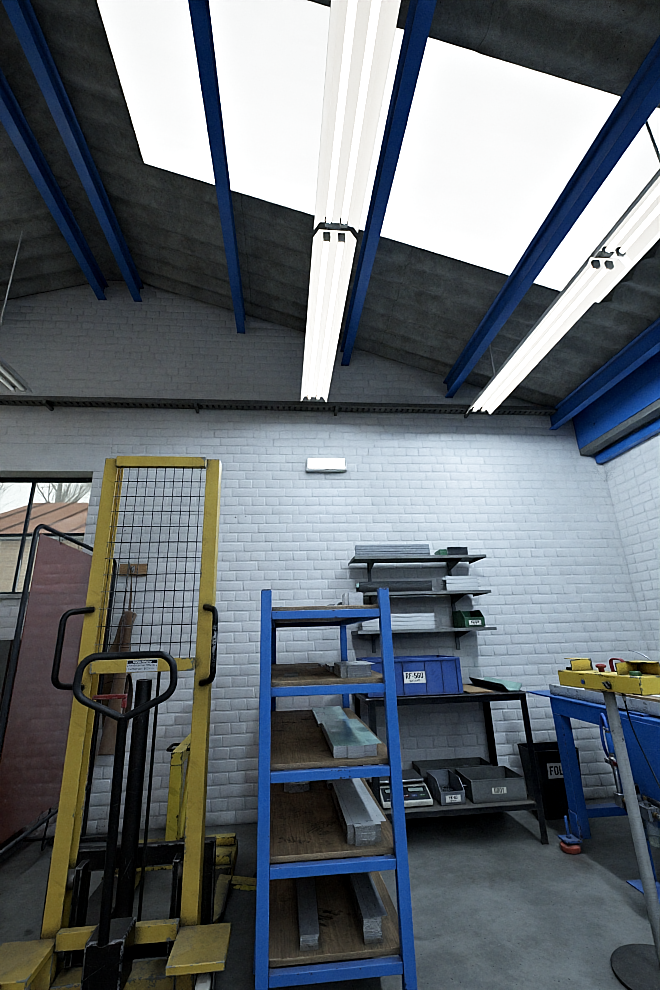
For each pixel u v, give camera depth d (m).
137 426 3.719
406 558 3.347
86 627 1.803
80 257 3.619
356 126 1.655
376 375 4.092
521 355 2.918
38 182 3.024
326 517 3.624
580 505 3.872
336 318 2.687
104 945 1.360
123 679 2.980
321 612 1.688
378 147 2.573
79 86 2.664
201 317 4.115
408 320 3.594
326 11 2.042
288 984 1.339
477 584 3.246
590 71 1.947
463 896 2.037
